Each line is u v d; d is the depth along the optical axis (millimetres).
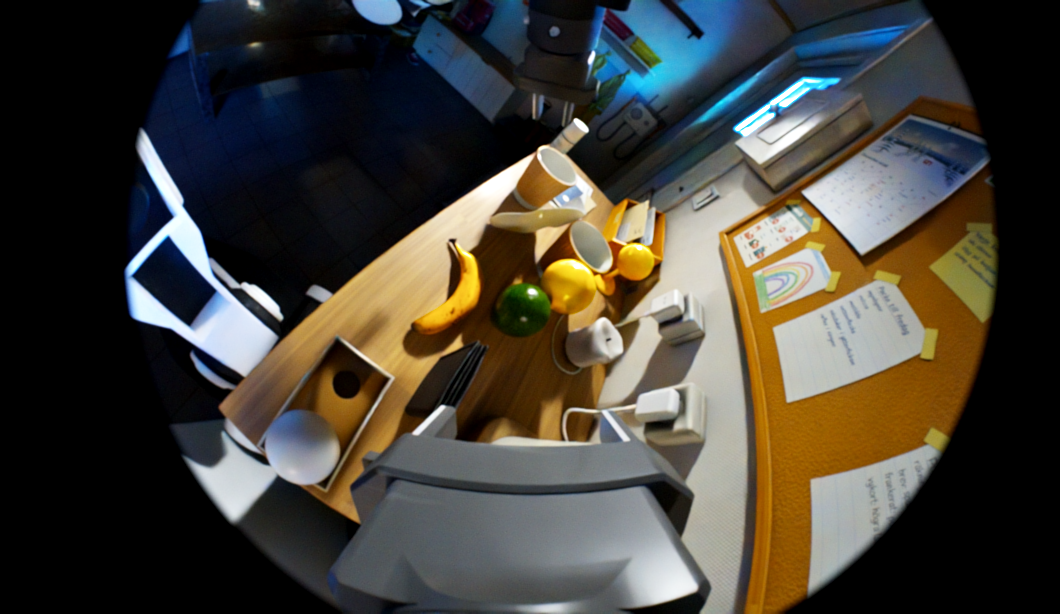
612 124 2214
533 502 53
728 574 93
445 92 2004
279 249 738
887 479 61
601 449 78
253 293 290
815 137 364
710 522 149
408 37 1856
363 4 206
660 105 1983
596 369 456
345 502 135
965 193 94
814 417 153
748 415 219
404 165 1387
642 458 71
